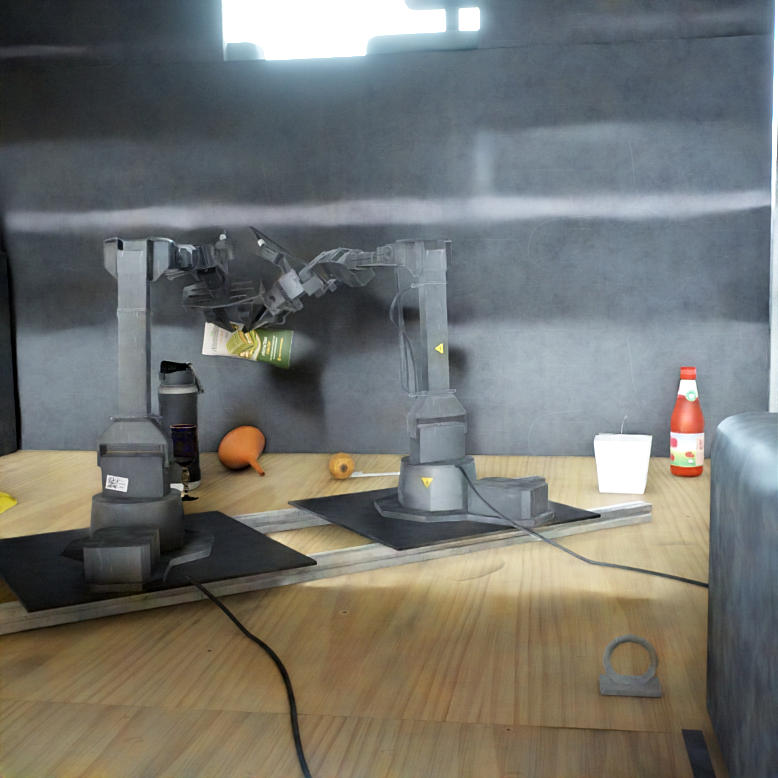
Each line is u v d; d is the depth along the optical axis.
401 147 2.423
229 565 1.408
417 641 1.210
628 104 2.336
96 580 1.301
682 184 2.338
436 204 2.426
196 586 1.299
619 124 2.344
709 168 2.325
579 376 2.420
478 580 1.451
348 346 2.495
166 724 0.993
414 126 2.413
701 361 2.375
